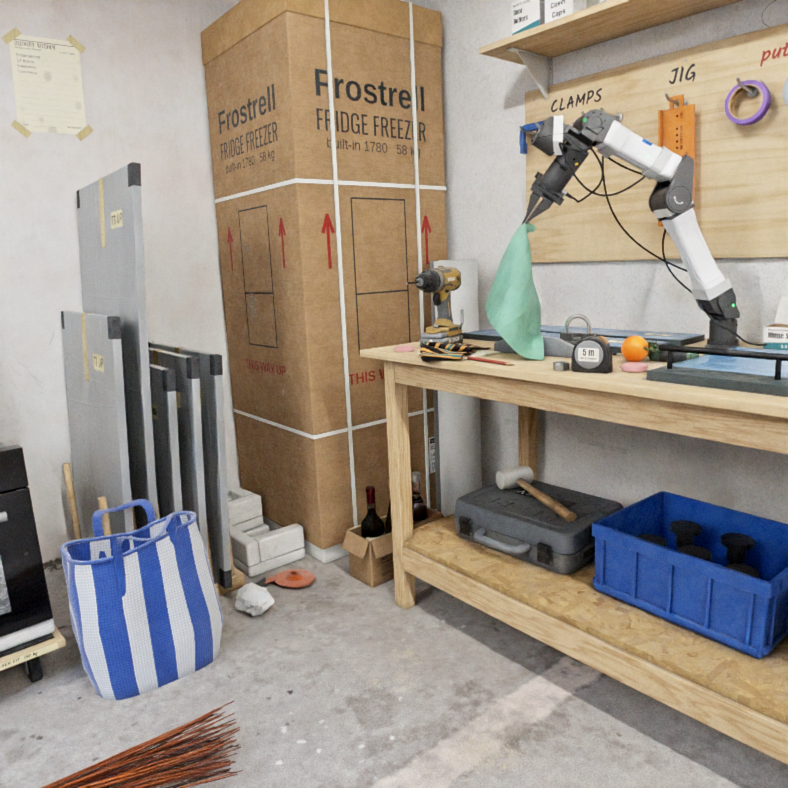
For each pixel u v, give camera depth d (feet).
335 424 6.922
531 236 6.800
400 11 6.758
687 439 5.850
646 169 4.619
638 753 4.144
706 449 5.721
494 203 7.186
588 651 4.425
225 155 7.333
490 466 7.902
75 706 4.825
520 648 5.400
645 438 6.188
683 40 5.272
